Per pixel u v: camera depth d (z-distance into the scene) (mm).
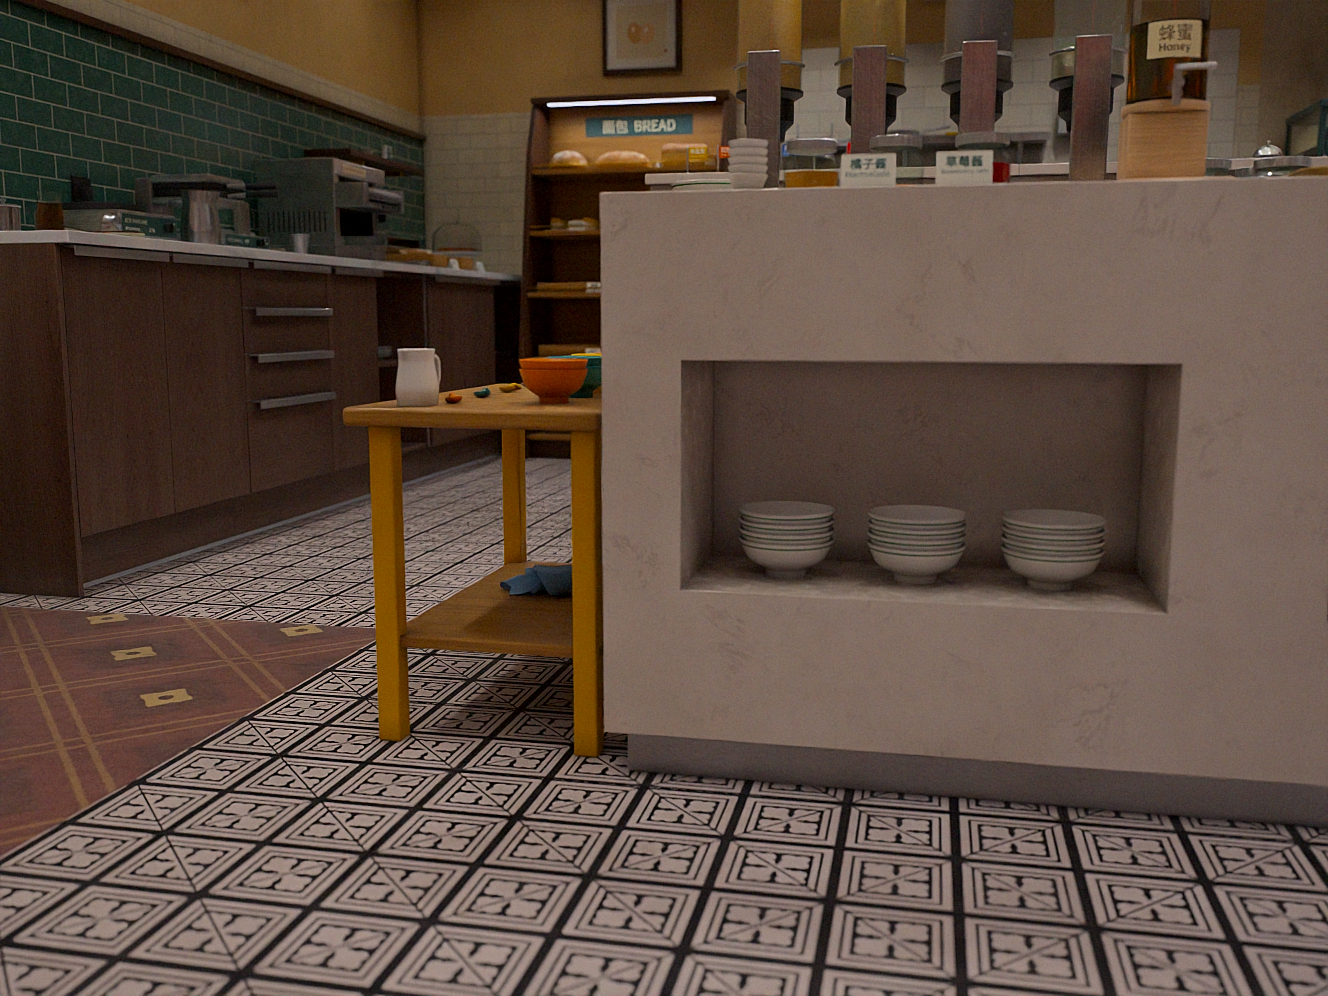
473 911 1445
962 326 1663
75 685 2330
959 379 1945
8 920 1423
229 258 3601
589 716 1938
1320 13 5425
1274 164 2022
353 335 4459
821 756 1823
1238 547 1626
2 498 3064
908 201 1655
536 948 1360
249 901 1469
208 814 1726
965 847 1619
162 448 3368
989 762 1769
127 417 3217
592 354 2354
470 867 1560
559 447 6058
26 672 2415
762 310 1719
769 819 1709
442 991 1273
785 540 1832
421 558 3554
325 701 2233
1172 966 1322
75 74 3816
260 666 2456
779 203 1693
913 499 1987
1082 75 2080
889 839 1643
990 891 1495
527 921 1421
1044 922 1418
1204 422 1613
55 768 1902
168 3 4281
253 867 1560
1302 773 1648
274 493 4077
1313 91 5474
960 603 1718
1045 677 1705
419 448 5117
